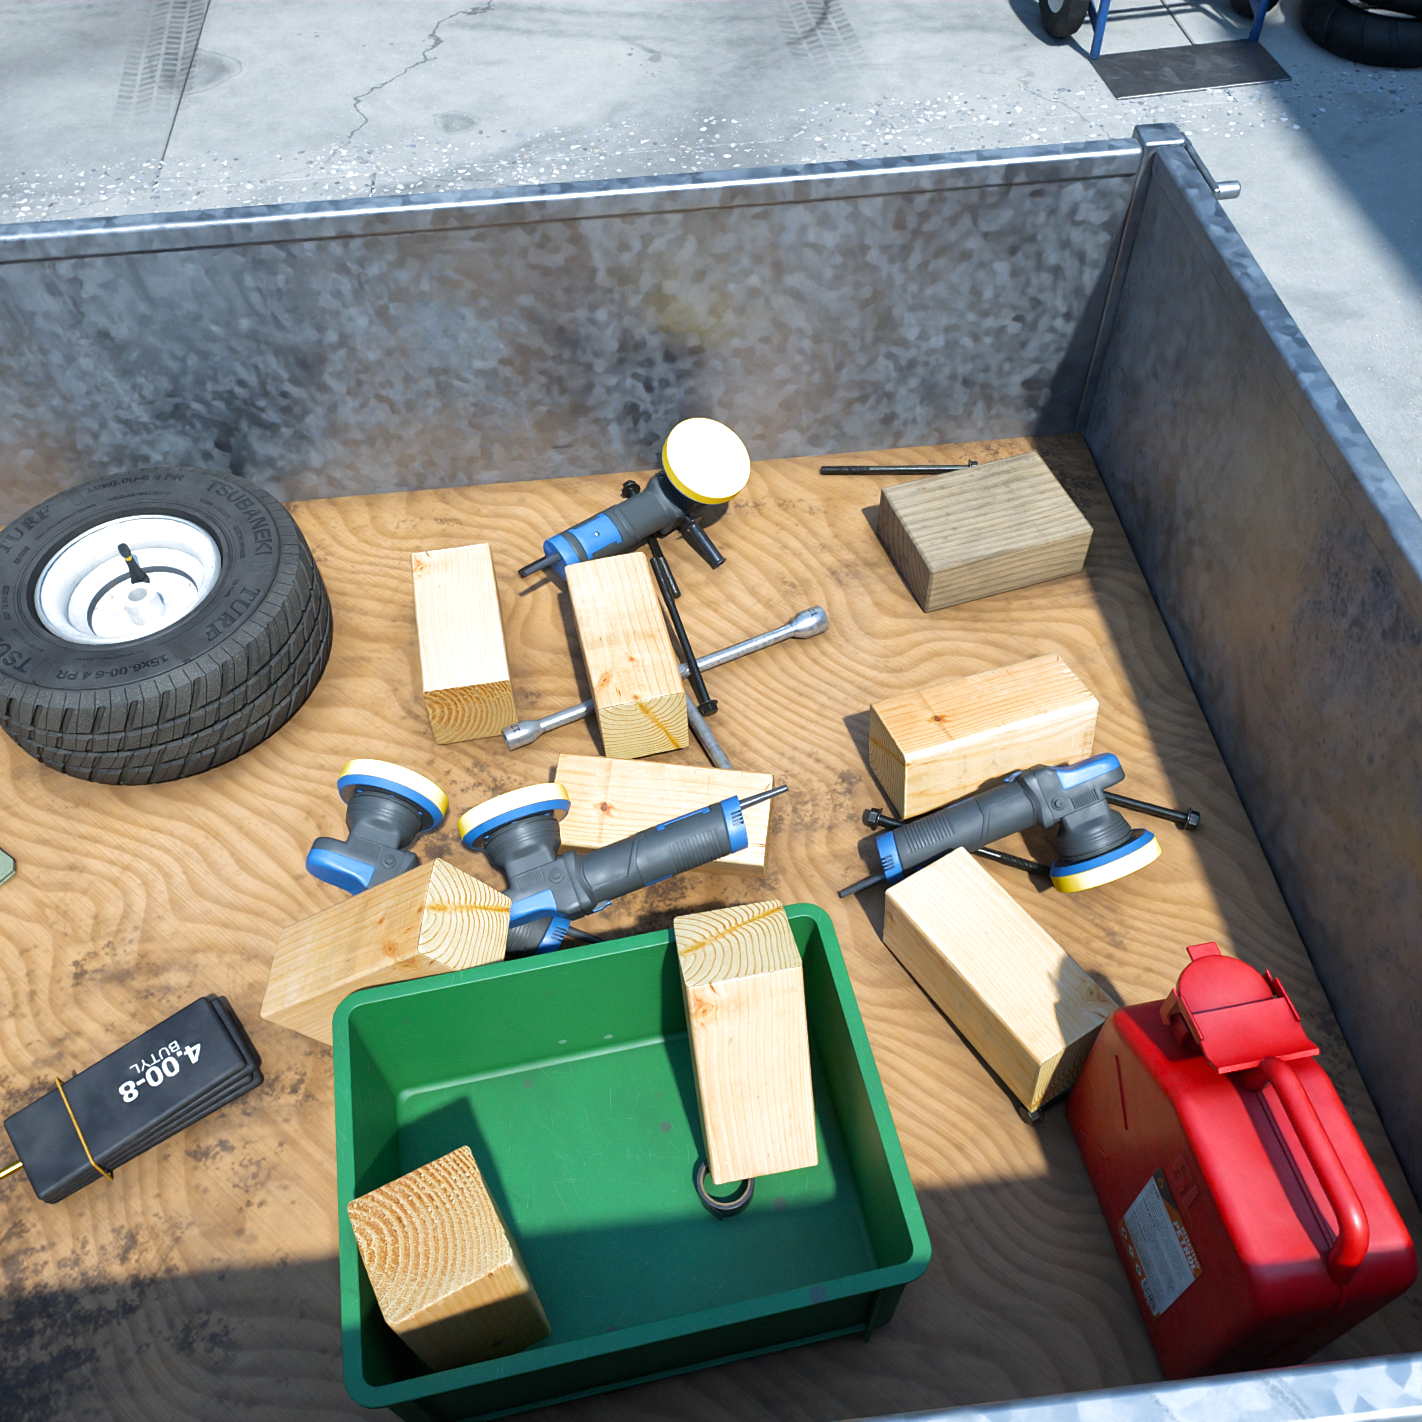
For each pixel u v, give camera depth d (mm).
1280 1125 864
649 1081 1143
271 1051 1174
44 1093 1155
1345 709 1109
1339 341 2451
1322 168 2826
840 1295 875
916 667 1435
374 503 1619
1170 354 1389
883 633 1467
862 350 1536
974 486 1511
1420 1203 1070
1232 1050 868
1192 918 1236
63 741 1281
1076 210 1422
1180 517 1403
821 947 1049
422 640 1355
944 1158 1100
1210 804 1315
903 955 1192
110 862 1302
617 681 1288
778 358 1533
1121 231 1448
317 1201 1090
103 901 1275
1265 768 1264
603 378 1529
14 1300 1048
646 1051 1160
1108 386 1573
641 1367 951
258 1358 1017
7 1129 1092
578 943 1234
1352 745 1104
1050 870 1231
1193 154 1369
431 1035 1078
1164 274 1386
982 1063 1151
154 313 1403
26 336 1408
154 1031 1143
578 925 1246
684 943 1001
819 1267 1044
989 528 1467
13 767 1378
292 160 2977
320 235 1348
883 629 1471
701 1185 1067
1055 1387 992
